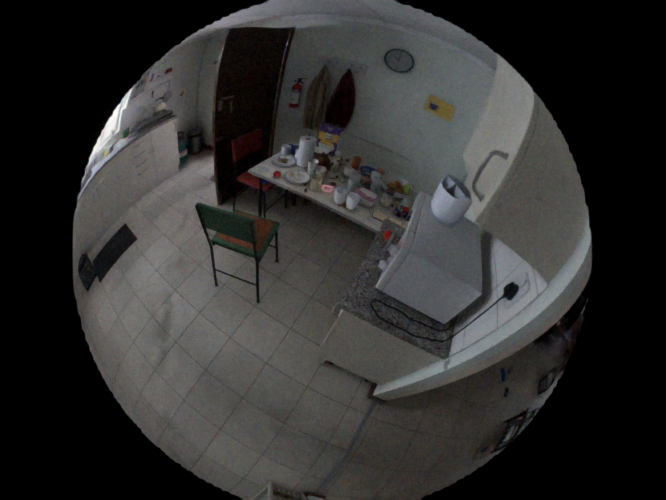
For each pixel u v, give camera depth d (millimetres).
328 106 1881
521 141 274
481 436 1159
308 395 1370
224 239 1469
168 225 1993
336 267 2141
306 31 1392
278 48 1533
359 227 2567
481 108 1316
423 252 749
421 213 904
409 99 1614
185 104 2342
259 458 956
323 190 1571
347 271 2139
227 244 1453
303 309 1801
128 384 892
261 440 1065
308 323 1733
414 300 872
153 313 1405
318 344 1639
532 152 268
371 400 1418
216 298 1671
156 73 1235
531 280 492
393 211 1613
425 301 847
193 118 2700
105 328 1070
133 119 1530
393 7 510
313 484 869
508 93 336
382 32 1184
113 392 634
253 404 1234
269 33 1236
